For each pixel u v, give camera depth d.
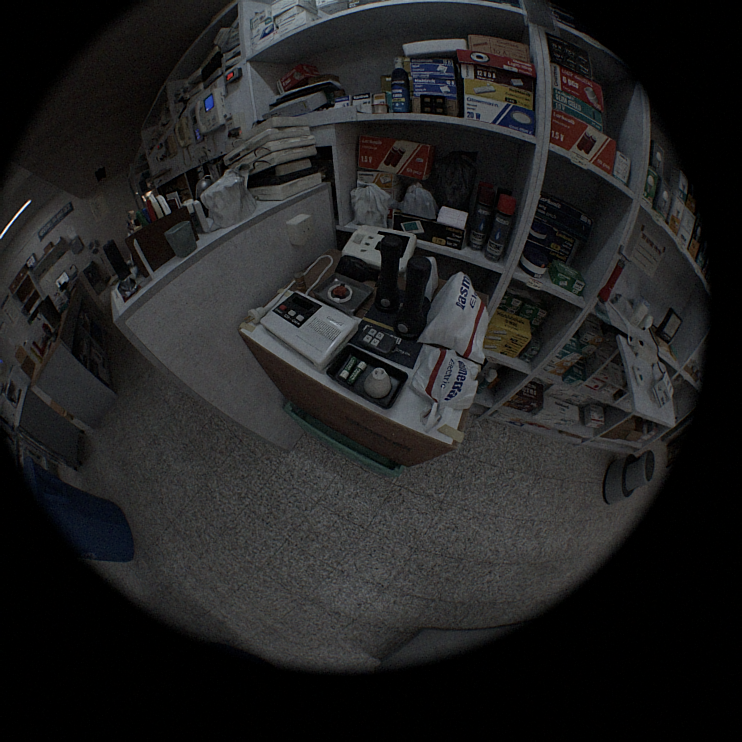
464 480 0.787
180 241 0.321
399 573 0.440
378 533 0.649
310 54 0.466
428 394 0.333
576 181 0.329
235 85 0.494
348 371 0.376
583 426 0.584
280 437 0.883
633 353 0.217
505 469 0.756
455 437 0.277
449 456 0.913
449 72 0.276
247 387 0.605
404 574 0.430
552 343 0.532
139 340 0.282
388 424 0.331
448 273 0.877
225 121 0.588
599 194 0.271
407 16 0.190
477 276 0.800
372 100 0.471
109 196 2.473
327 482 0.888
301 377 0.416
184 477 0.810
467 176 0.528
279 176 0.497
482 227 0.518
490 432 0.955
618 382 0.342
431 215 0.561
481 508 0.631
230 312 0.481
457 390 0.295
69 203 1.471
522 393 0.773
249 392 0.619
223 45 0.351
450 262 0.839
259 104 0.568
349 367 0.380
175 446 0.960
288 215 0.544
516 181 0.457
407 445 0.369
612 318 0.302
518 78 0.177
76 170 0.723
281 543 0.603
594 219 0.323
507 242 0.517
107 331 1.838
